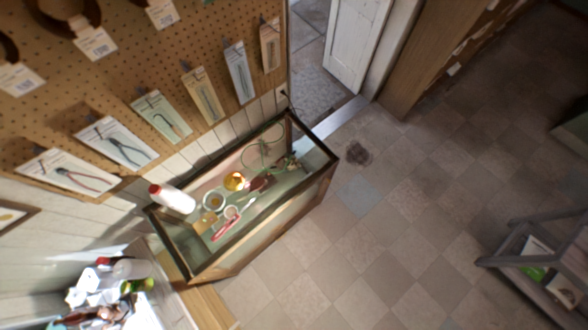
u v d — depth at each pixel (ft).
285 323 5.878
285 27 3.145
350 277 6.242
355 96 8.331
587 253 4.202
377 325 5.852
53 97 1.922
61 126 2.121
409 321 5.877
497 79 8.547
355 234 6.634
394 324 5.857
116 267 3.537
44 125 2.026
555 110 8.062
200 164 4.159
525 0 7.504
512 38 9.259
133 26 1.929
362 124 7.907
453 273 6.263
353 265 6.346
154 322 3.861
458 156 7.471
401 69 6.640
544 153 7.490
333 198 7.008
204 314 4.813
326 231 6.669
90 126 2.130
